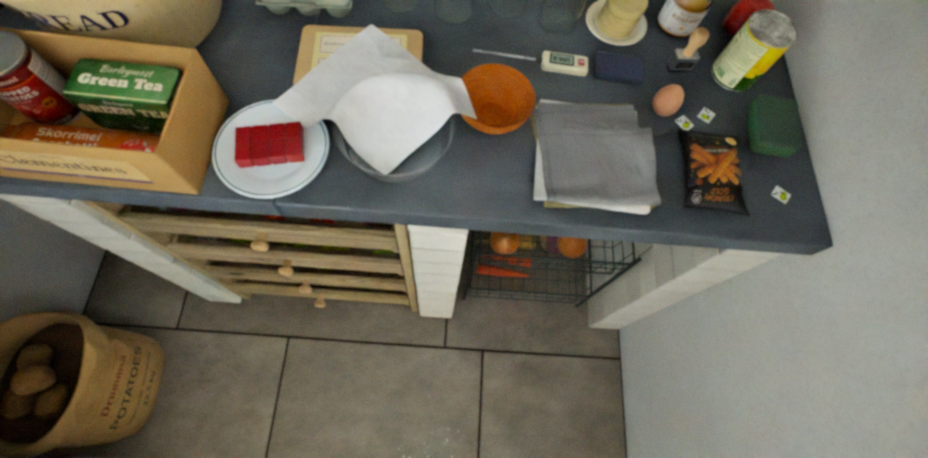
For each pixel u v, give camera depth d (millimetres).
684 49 757
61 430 995
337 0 742
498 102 730
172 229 879
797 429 732
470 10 811
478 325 1469
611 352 1463
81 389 1020
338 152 690
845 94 690
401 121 676
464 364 1422
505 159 703
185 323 1416
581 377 1429
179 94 583
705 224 683
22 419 1054
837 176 692
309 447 1311
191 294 1450
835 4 722
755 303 850
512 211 672
